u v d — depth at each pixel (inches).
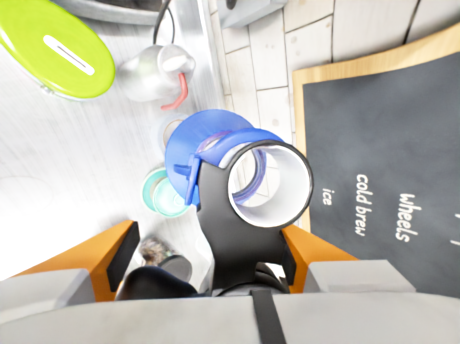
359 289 2.53
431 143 10.18
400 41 10.42
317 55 13.17
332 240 16.36
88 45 13.51
